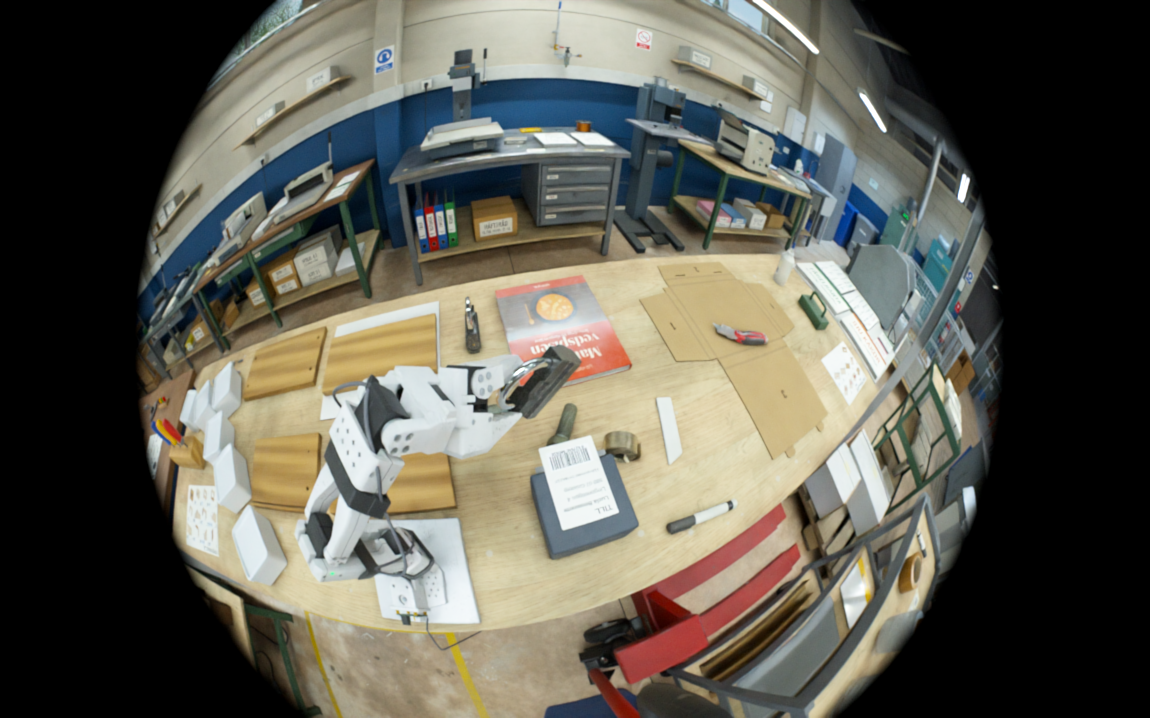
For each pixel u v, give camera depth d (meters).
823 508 0.973
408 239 1.757
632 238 2.499
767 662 0.352
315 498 0.159
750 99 2.237
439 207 1.757
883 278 0.889
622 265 0.849
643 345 0.670
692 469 0.497
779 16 0.975
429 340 0.609
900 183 1.989
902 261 0.718
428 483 0.431
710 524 0.430
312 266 1.628
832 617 0.371
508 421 0.294
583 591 0.362
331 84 1.054
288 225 1.204
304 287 1.687
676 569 0.383
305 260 1.562
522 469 0.483
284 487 0.343
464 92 1.458
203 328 1.118
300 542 0.138
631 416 0.560
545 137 1.787
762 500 0.451
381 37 0.982
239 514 0.252
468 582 0.340
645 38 1.698
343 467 0.155
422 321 0.640
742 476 0.485
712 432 0.545
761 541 1.019
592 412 0.561
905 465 0.867
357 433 0.158
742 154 2.079
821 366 0.678
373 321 0.651
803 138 2.511
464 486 0.453
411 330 0.622
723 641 0.654
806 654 0.313
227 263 0.982
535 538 0.413
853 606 0.353
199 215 0.778
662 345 0.675
